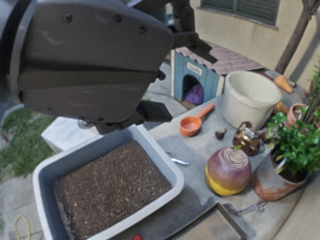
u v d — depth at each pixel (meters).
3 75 0.061
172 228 0.329
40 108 0.093
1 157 1.295
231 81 0.592
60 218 0.278
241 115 0.507
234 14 1.627
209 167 0.371
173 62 1.690
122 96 0.123
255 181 0.379
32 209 0.965
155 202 0.273
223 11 1.760
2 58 0.053
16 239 0.687
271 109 0.467
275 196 0.326
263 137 0.499
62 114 0.108
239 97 0.471
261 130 0.551
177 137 0.539
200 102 1.863
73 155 0.361
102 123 0.159
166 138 0.537
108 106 0.124
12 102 2.159
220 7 1.822
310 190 0.319
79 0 0.063
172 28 0.131
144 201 0.327
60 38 0.069
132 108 0.143
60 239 0.221
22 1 0.053
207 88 1.424
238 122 0.533
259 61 1.682
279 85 0.756
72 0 0.061
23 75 0.060
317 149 0.250
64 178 0.357
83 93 0.101
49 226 0.220
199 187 0.408
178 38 0.117
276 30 1.324
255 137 0.460
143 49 0.102
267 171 0.328
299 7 0.979
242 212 0.336
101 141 0.397
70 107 0.105
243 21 1.608
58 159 0.337
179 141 0.527
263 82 0.566
